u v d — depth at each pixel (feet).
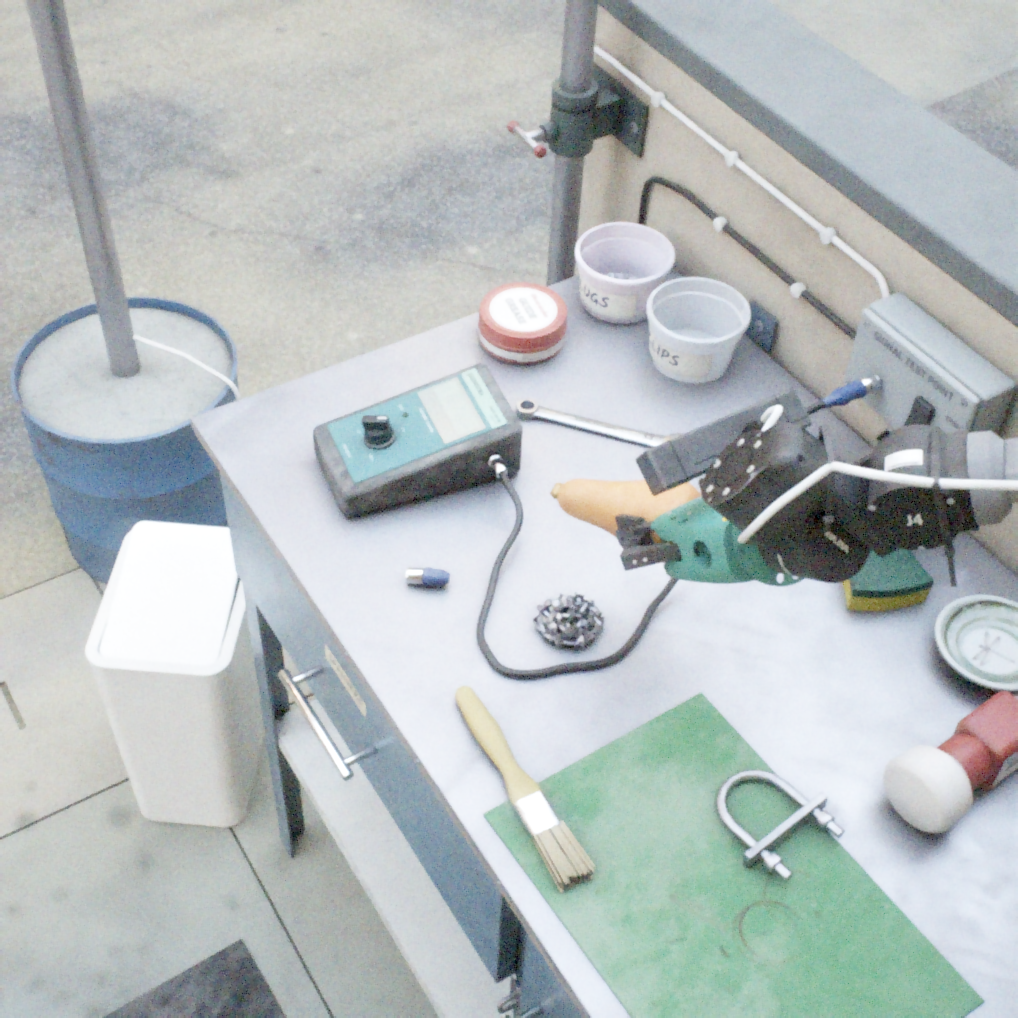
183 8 11.306
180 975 5.974
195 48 10.917
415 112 10.407
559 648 3.944
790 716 3.809
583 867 3.445
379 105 10.458
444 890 4.044
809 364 4.652
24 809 6.493
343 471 4.221
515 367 4.723
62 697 6.902
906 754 3.541
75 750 6.704
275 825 6.456
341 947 6.076
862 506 2.979
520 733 3.753
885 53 11.054
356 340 8.706
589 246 4.926
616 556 4.174
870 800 3.644
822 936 3.388
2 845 6.372
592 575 4.123
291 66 10.783
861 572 4.035
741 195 4.634
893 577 4.025
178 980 5.960
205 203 9.607
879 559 4.069
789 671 3.909
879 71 10.880
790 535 3.017
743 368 4.742
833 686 3.879
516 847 3.523
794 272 4.544
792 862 3.514
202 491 6.955
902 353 4.012
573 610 3.961
